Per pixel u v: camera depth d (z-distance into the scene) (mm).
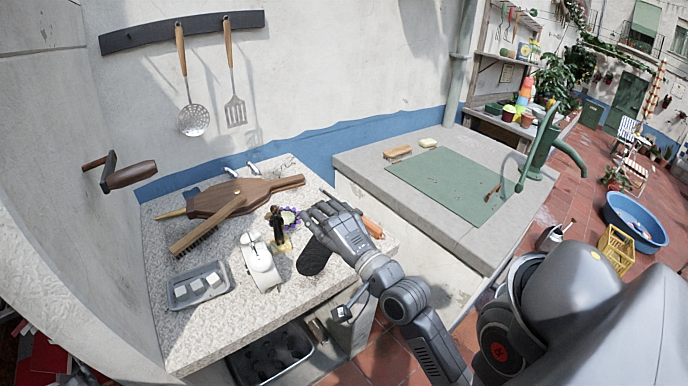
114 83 508
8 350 252
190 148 771
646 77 3914
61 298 184
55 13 208
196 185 828
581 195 2455
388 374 1047
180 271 536
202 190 806
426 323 367
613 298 131
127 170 305
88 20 366
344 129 1189
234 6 621
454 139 1496
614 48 3598
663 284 107
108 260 334
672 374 56
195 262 565
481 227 852
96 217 341
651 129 4281
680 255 1567
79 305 205
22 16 120
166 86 621
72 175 279
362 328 923
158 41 537
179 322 433
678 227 2005
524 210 947
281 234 598
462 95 1730
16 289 133
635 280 137
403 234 1028
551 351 137
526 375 110
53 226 192
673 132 3708
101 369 255
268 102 880
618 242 1791
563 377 79
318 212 477
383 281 398
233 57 712
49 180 203
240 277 547
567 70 2395
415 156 1246
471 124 1871
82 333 217
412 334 370
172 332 412
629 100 4608
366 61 1058
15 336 275
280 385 926
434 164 1192
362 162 1175
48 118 215
